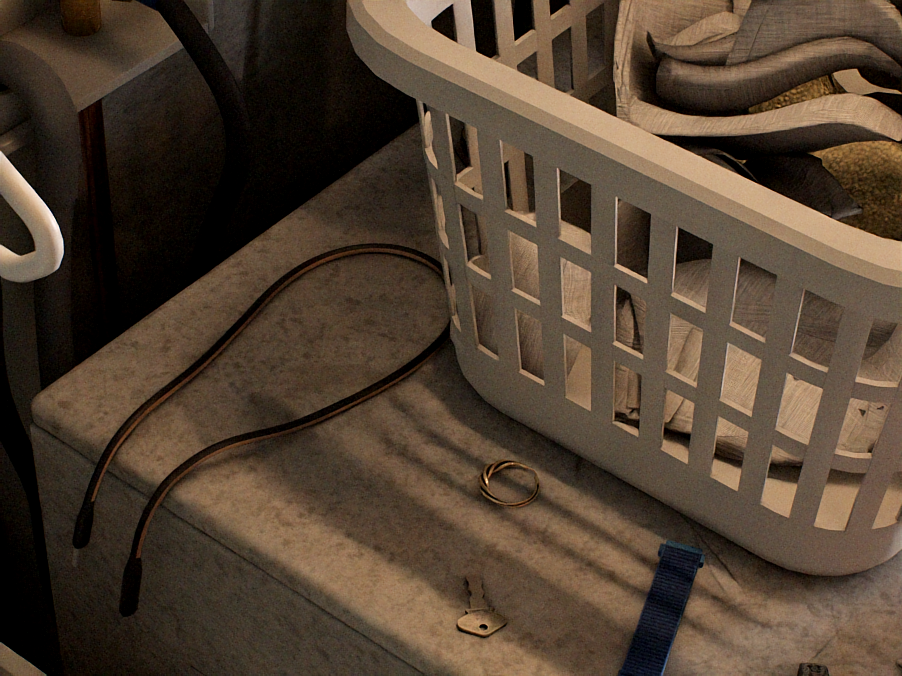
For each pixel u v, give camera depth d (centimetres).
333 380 116.9
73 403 114.7
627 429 107.7
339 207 128.7
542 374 112.1
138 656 122.7
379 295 122.5
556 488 111.2
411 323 120.8
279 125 154.7
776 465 111.4
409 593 105.3
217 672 117.4
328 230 126.9
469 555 107.4
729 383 113.4
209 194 151.3
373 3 98.6
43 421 114.8
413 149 133.5
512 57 113.3
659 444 106.4
